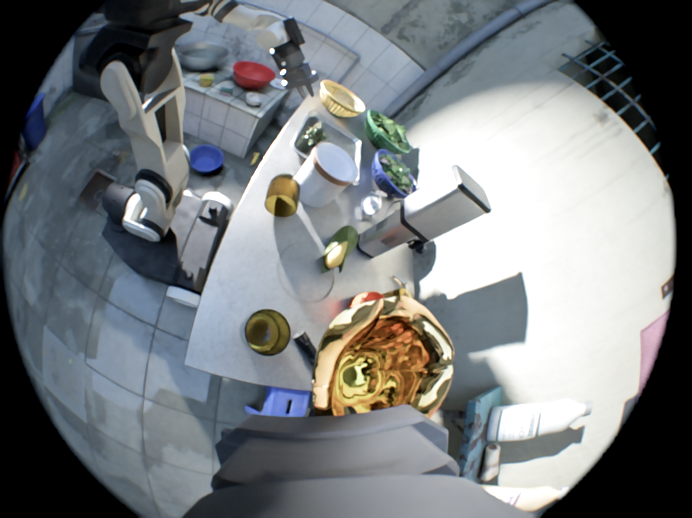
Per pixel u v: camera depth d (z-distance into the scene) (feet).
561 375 0.627
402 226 1.536
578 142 0.849
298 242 1.603
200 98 2.972
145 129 0.801
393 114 4.471
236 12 0.827
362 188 2.369
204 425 2.010
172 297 2.241
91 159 1.928
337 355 0.496
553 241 1.079
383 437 0.200
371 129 2.771
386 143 2.829
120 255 1.893
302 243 1.620
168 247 2.451
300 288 1.465
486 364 1.235
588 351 0.505
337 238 1.646
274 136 5.339
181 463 1.298
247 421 0.237
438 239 2.274
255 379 1.031
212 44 2.917
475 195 1.096
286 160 1.854
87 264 1.677
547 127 1.200
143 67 0.501
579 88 0.641
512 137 1.645
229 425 2.255
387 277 2.038
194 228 2.746
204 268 2.652
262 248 1.410
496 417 0.731
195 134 3.768
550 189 1.172
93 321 1.490
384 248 1.812
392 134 2.883
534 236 1.261
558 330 0.819
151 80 0.635
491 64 2.039
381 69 3.873
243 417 2.467
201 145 3.606
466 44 2.414
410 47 3.201
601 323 0.484
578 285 0.778
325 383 0.425
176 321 2.546
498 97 1.887
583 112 0.702
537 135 1.329
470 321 1.556
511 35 1.512
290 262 1.498
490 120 1.986
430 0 1.938
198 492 1.028
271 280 1.361
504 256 1.487
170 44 0.526
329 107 2.613
